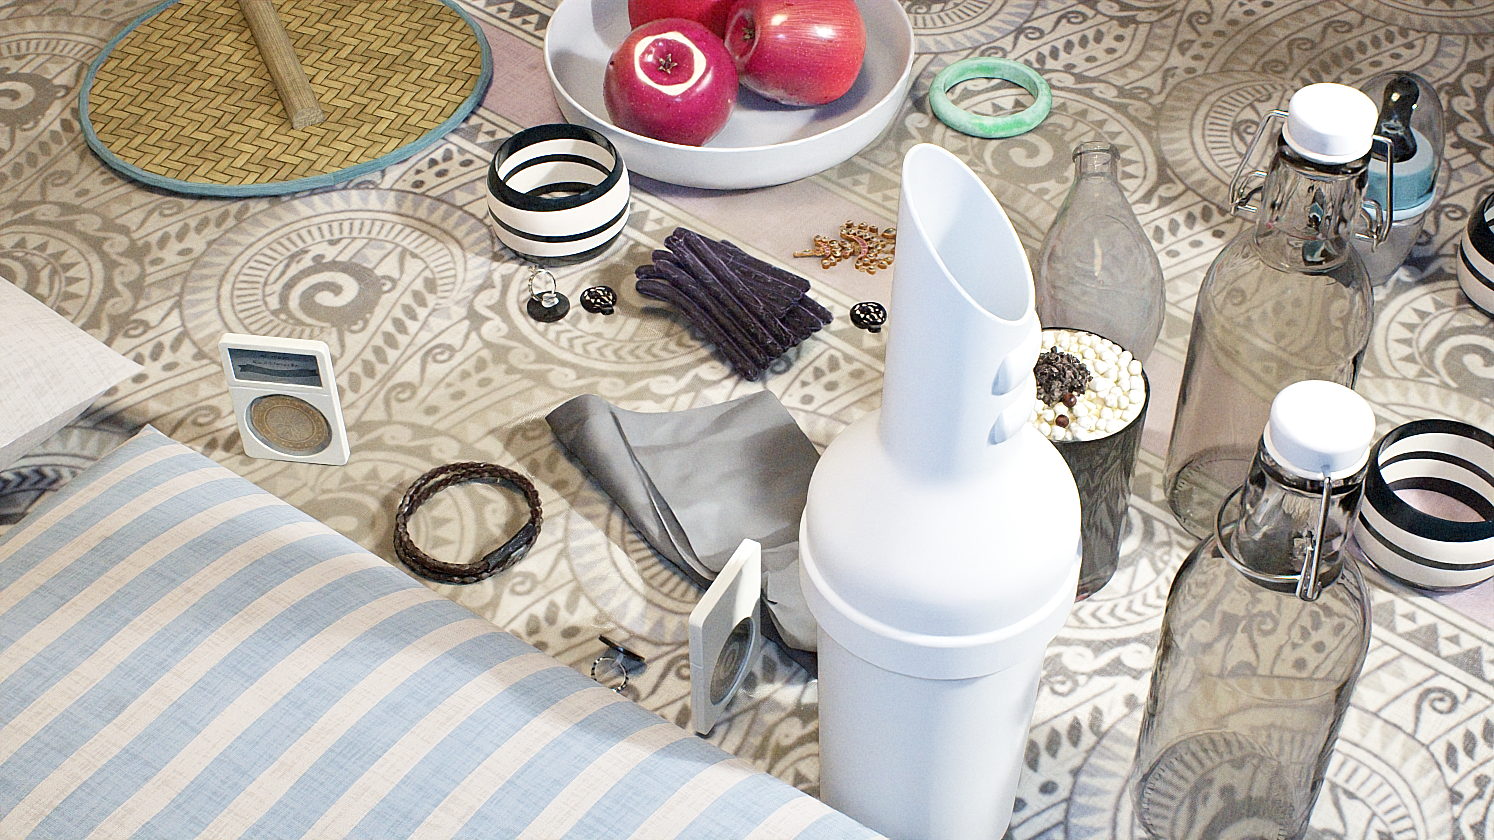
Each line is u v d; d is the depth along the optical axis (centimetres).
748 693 89.8
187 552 82.8
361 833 71.9
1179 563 95.2
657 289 106.1
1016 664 72.0
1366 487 93.2
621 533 96.7
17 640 79.0
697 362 105.5
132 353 106.1
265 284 110.3
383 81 122.0
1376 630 92.7
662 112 111.0
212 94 121.1
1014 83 123.0
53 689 76.8
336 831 72.0
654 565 95.3
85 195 115.7
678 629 92.6
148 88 121.6
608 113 114.5
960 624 69.8
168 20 126.8
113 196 115.7
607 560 95.5
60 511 86.6
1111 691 90.2
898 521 69.0
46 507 87.7
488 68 122.6
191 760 74.3
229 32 125.8
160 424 102.3
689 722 88.8
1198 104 121.3
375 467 100.2
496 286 110.0
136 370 98.1
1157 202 115.0
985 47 125.7
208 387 104.4
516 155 112.3
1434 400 103.4
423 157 118.1
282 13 127.2
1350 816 85.2
